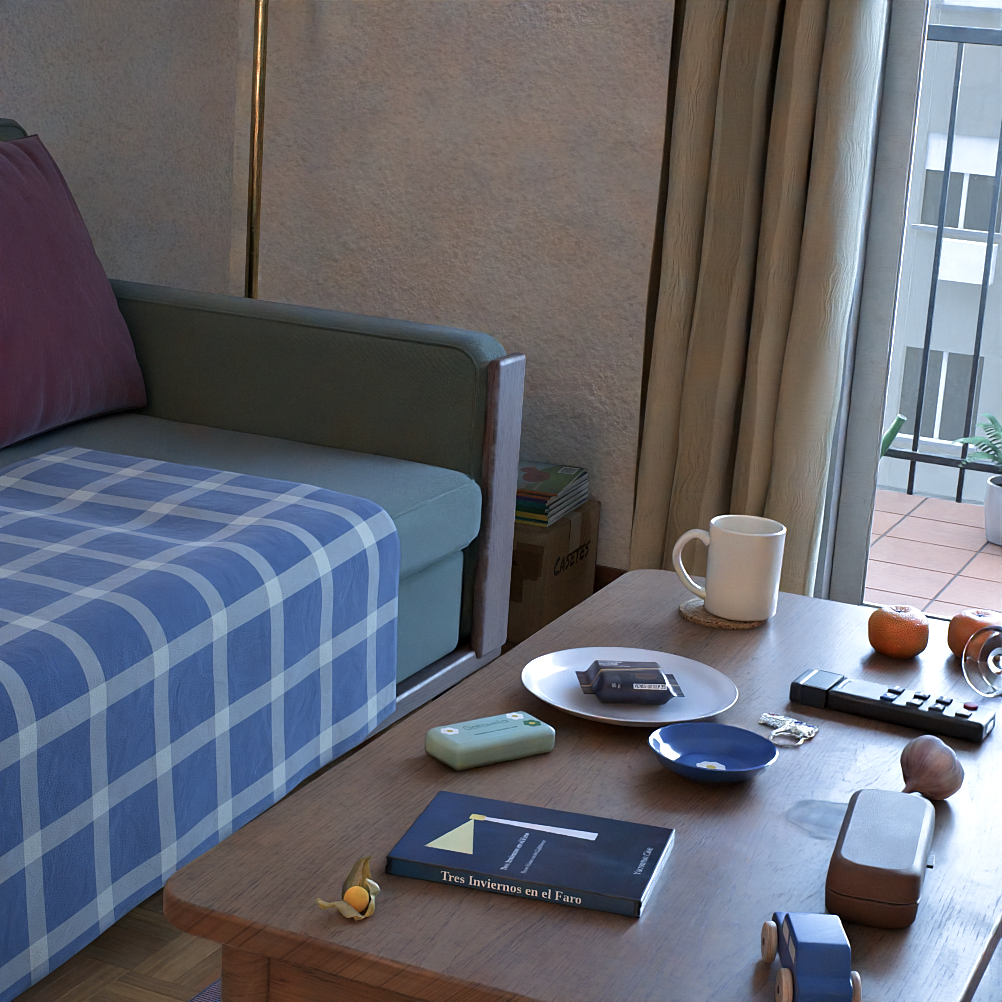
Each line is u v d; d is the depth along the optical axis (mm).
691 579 2260
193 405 2923
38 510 2341
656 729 1794
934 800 1673
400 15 3531
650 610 2137
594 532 3486
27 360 2602
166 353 2919
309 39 3616
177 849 2103
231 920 1388
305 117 3651
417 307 3631
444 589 2724
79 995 2117
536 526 3307
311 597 2283
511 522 2837
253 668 2194
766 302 3123
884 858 1440
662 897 1462
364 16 3561
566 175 3458
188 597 2084
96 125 3336
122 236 3455
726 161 3096
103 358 2757
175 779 2083
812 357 3113
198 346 2893
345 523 2385
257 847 1500
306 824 1546
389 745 1716
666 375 3218
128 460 2557
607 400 3509
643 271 3433
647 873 1467
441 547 2611
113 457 2567
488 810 1560
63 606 1989
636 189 3409
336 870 1471
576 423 3543
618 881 1450
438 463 2766
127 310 2940
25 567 2095
